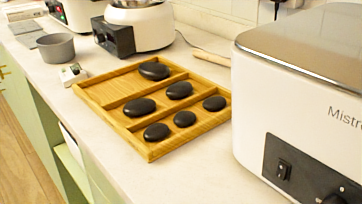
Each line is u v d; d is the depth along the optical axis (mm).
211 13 1044
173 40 975
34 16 1312
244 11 927
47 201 1642
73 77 771
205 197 465
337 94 313
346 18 480
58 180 1403
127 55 932
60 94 748
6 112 2403
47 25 1215
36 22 1228
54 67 880
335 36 419
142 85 752
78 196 1409
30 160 1922
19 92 1398
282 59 364
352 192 338
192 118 600
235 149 498
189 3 1117
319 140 354
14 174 1823
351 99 304
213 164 524
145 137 562
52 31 1151
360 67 338
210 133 596
